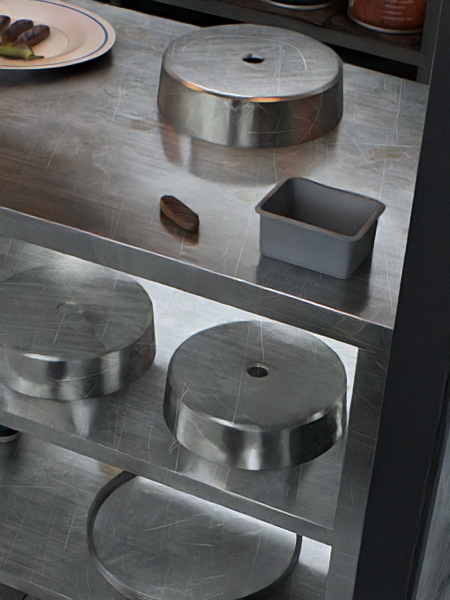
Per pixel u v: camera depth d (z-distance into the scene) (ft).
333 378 6.053
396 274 5.081
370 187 5.544
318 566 7.042
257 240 5.182
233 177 5.522
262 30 6.092
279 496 5.798
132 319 6.267
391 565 3.668
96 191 5.368
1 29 6.324
